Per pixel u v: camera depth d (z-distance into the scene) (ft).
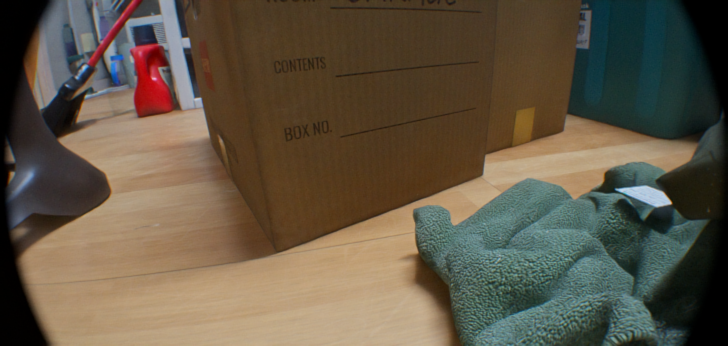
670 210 0.633
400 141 0.991
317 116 0.812
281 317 0.666
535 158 1.451
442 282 0.743
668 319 0.413
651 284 0.525
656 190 0.665
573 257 0.517
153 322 0.649
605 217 0.651
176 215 1.104
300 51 0.734
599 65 1.891
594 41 1.876
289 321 0.655
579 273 0.490
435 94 1.009
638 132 1.760
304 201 0.870
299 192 0.853
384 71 0.880
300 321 0.655
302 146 0.815
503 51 1.353
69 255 0.877
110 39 2.751
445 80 1.013
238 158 1.022
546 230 0.593
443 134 1.086
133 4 2.771
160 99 3.003
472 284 0.534
